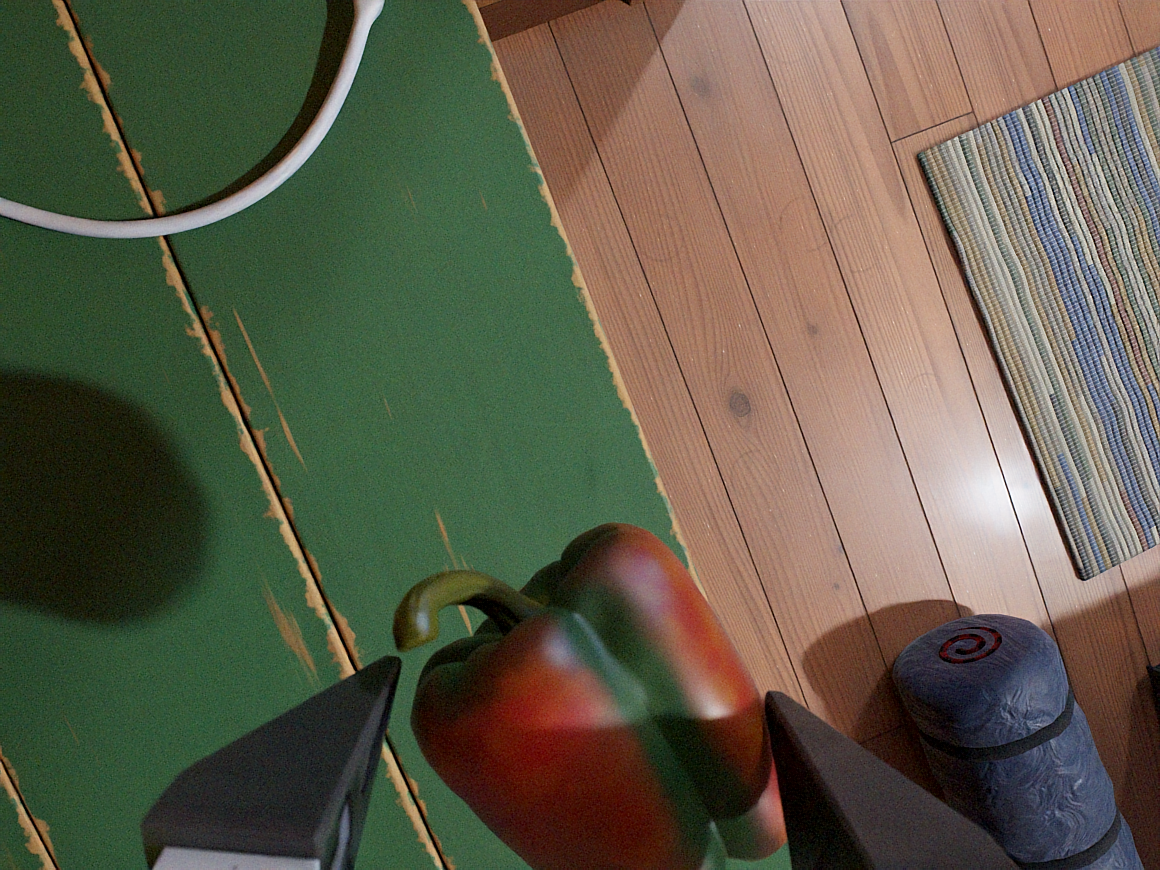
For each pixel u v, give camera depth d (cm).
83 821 30.5
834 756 14.7
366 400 30.1
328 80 29.0
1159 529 113.8
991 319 109.0
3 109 28.1
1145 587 115.6
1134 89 108.1
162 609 30.1
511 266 30.1
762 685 112.1
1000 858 12.0
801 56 105.1
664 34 103.5
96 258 28.8
